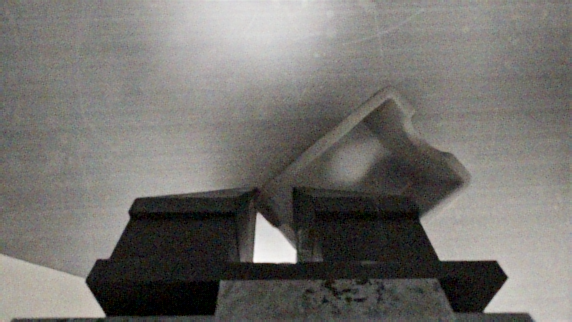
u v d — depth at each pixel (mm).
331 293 54
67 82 193
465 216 195
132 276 57
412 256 65
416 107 198
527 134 199
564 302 194
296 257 100
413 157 170
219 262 59
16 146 190
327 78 197
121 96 193
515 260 194
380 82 198
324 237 69
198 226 71
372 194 87
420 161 166
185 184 191
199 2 198
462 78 200
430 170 164
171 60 195
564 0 205
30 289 185
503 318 57
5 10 194
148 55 195
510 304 193
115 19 196
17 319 55
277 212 150
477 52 201
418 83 199
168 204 74
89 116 192
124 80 194
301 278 57
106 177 190
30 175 189
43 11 195
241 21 198
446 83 199
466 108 199
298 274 57
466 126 198
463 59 201
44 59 193
